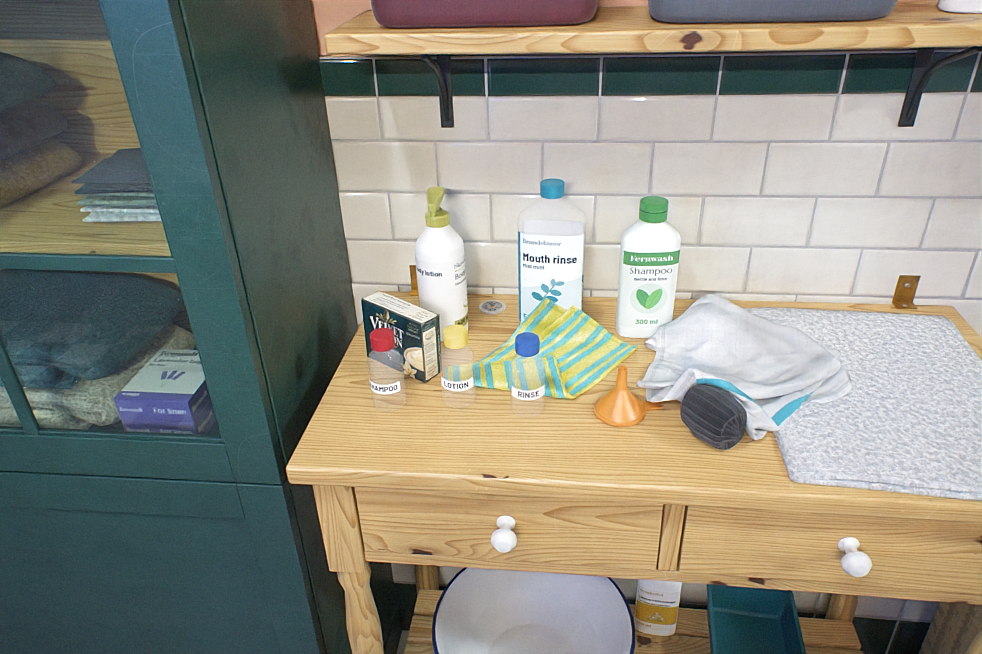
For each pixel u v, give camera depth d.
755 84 0.949
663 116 0.984
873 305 1.079
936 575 0.820
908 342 0.972
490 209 1.079
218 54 0.717
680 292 1.115
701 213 1.049
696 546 0.838
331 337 1.074
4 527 1.018
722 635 1.320
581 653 1.289
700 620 1.351
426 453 0.820
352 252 1.138
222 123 0.728
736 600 1.351
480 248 1.111
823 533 0.807
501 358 0.981
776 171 1.005
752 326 0.951
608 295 1.129
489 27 0.814
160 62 0.660
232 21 0.744
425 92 0.998
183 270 0.768
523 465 0.798
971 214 1.008
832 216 1.029
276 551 0.974
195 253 0.756
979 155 0.968
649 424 0.854
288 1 0.884
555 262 0.960
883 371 0.918
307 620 1.041
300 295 0.947
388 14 0.804
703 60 0.941
